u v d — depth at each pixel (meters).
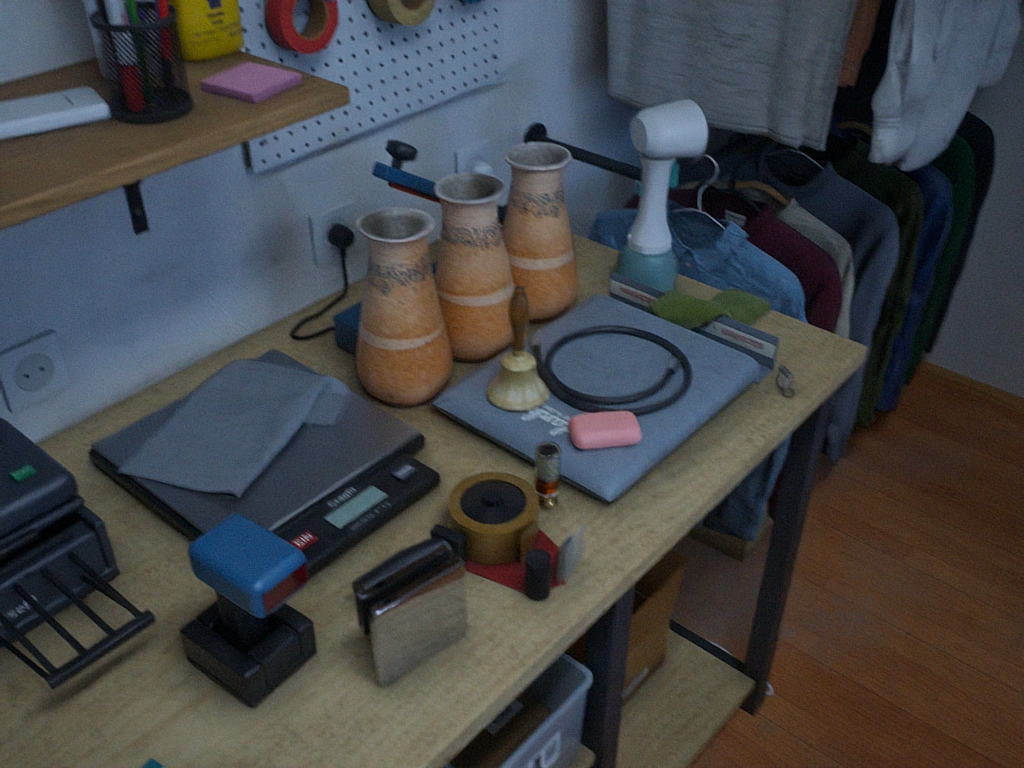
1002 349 2.761
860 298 2.105
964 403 2.830
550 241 1.486
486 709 1.005
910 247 2.160
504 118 1.813
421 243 1.282
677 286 1.662
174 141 0.995
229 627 1.005
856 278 2.132
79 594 1.106
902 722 1.991
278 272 1.549
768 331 1.552
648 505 1.238
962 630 2.177
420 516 1.222
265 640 1.006
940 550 2.370
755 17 1.595
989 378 2.823
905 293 2.193
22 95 1.097
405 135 1.642
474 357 1.461
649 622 1.818
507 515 1.149
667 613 1.882
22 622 1.065
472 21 1.624
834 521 2.448
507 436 1.296
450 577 1.008
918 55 1.394
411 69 1.564
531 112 1.865
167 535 1.196
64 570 1.078
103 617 1.095
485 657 1.052
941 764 1.916
